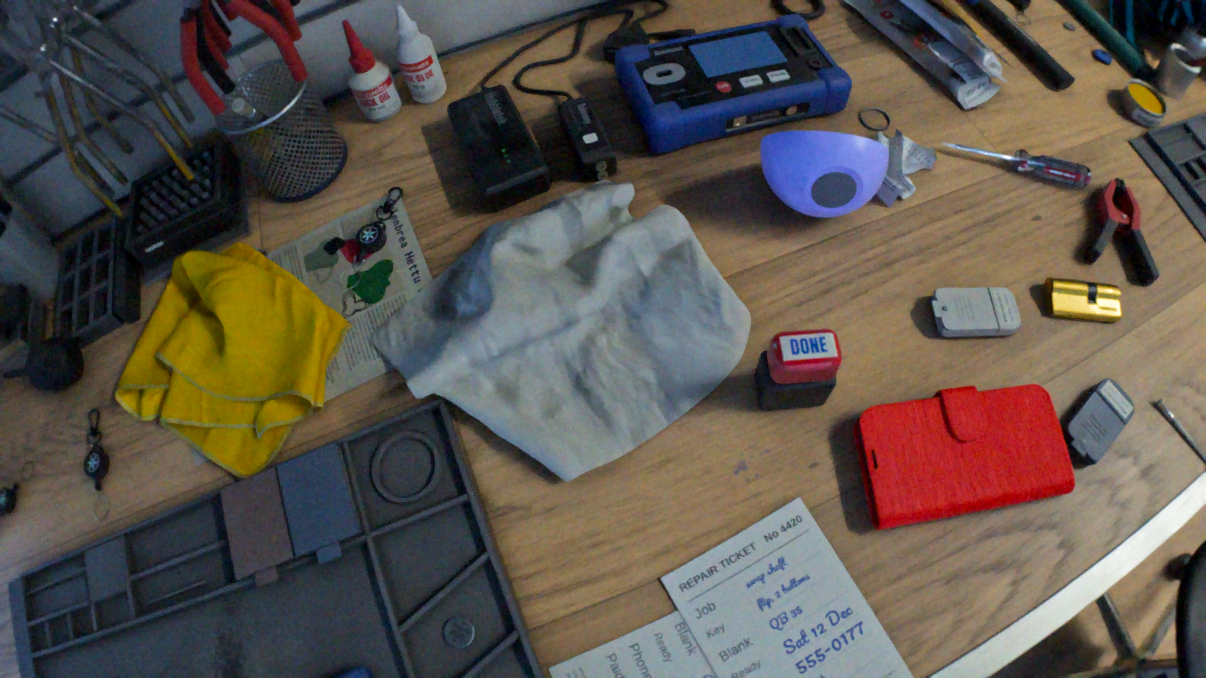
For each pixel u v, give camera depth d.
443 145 0.567
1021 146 0.541
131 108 0.394
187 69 0.337
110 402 0.468
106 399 0.470
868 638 0.369
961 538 0.394
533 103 0.584
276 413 0.445
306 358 0.452
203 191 0.526
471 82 0.603
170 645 0.376
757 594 0.386
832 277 0.486
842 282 0.483
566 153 0.553
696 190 0.528
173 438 0.451
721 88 0.523
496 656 0.371
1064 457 0.395
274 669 0.371
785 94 0.522
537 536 0.411
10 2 0.261
